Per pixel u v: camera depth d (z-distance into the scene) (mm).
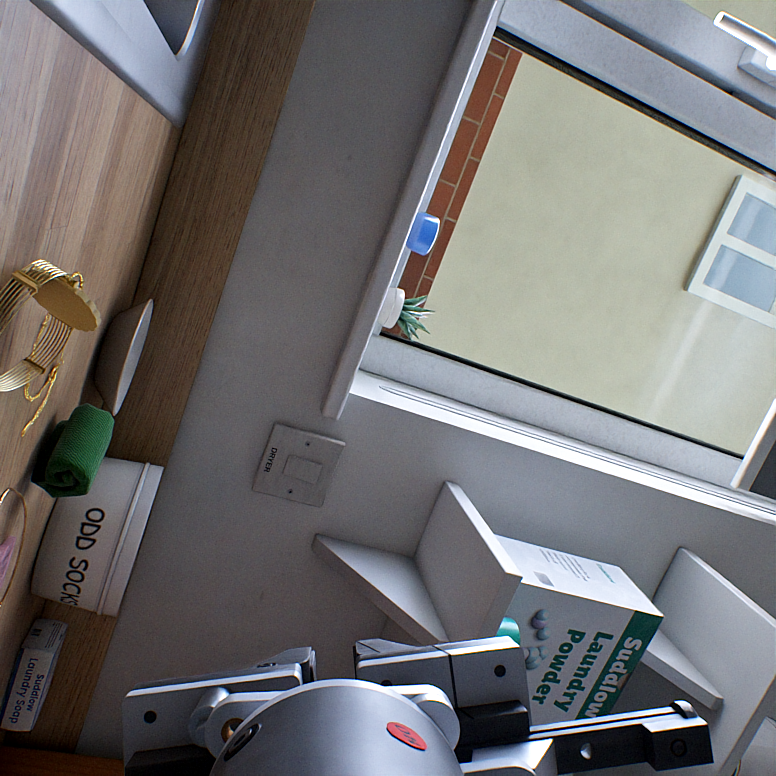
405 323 832
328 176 681
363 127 674
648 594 936
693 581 877
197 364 691
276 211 681
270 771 103
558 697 765
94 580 570
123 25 293
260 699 143
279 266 698
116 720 820
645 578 926
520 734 157
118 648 791
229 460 750
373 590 729
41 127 238
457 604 685
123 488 593
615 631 747
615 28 872
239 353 716
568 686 762
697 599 862
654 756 152
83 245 364
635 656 766
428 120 665
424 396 893
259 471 747
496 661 166
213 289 672
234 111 627
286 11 611
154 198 582
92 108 296
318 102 658
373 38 651
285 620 827
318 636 844
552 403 978
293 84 649
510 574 617
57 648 663
